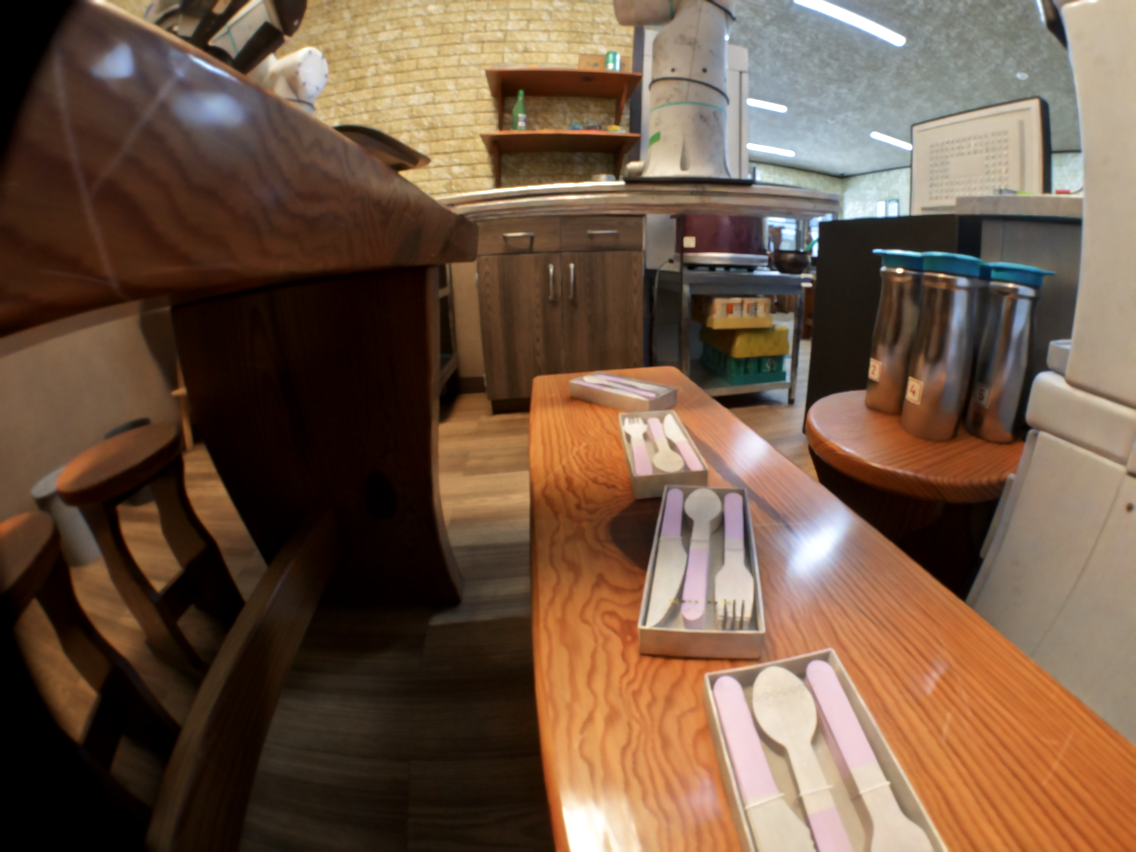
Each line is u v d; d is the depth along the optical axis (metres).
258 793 0.182
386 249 0.260
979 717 0.152
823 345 1.385
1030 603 0.258
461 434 1.512
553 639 0.233
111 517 0.195
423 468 0.623
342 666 0.480
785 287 1.768
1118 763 0.080
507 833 0.296
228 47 0.220
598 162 1.919
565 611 0.259
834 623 0.248
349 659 0.500
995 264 0.445
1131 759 0.076
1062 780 0.091
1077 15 0.149
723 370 1.903
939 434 0.483
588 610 0.262
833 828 0.100
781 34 2.609
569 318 1.690
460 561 0.832
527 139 1.566
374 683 0.472
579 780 0.141
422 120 1.555
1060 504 0.244
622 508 0.391
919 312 0.546
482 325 1.575
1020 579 0.272
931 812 0.107
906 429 0.517
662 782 0.144
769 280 1.711
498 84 1.456
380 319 0.542
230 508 0.787
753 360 1.828
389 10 1.283
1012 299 0.432
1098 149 0.181
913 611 0.248
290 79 0.475
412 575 0.659
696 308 1.888
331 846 0.176
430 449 0.623
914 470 0.417
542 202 0.557
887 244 1.033
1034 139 0.847
